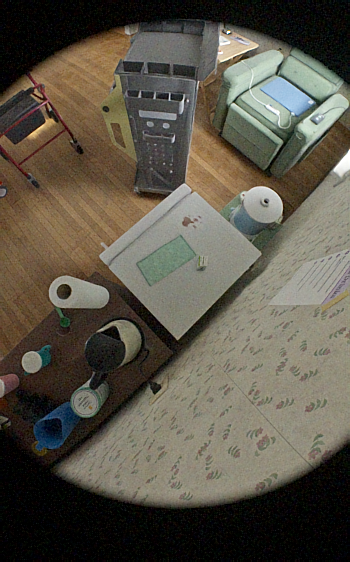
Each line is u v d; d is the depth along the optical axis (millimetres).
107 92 2044
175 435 313
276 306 437
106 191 1797
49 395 746
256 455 169
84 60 2169
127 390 765
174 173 1461
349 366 171
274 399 217
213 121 1818
